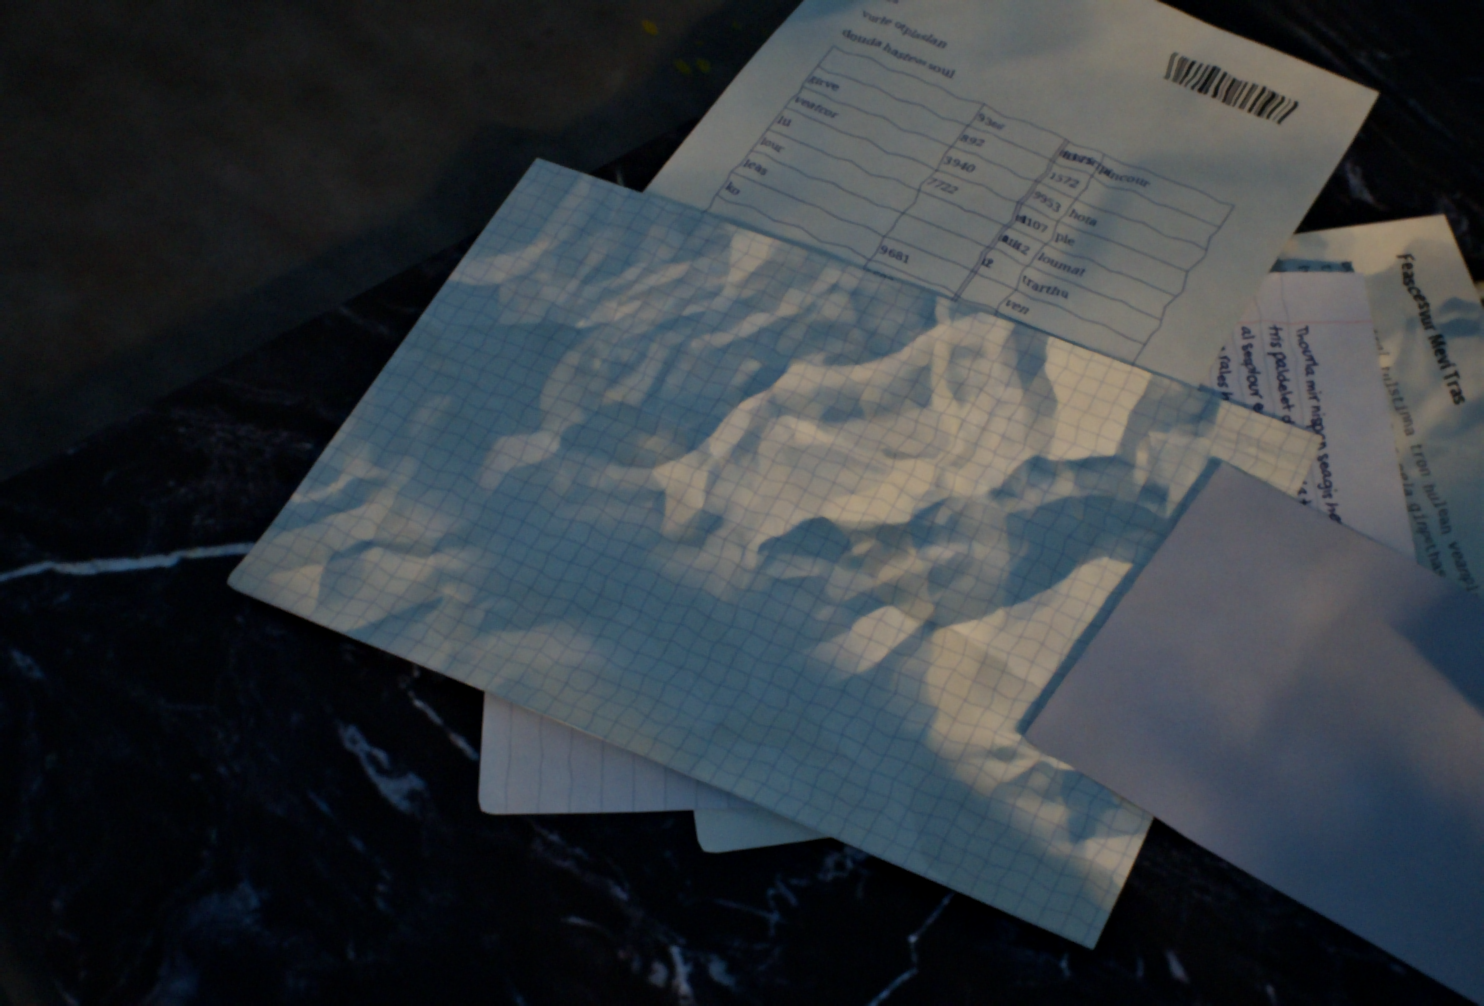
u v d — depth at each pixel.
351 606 0.585
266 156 0.671
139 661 0.580
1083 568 0.590
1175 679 0.572
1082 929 0.536
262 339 0.636
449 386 0.622
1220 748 0.563
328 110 0.681
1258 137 0.668
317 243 0.654
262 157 0.671
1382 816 0.554
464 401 0.619
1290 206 0.653
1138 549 0.593
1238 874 0.548
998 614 0.582
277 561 0.593
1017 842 0.550
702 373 0.622
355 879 0.548
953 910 0.543
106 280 0.648
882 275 0.641
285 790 0.560
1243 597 0.585
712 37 0.695
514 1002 0.532
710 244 0.647
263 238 0.655
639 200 0.656
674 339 0.628
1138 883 0.547
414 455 0.611
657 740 0.562
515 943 0.539
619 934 0.540
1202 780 0.559
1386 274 0.642
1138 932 0.540
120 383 0.629
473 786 0.561
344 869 0.550
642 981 0.534
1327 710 0.569
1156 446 0.609
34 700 0.574
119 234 0.656
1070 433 0.612
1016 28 0.691
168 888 0.547
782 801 0.553
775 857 0.551
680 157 0.665
